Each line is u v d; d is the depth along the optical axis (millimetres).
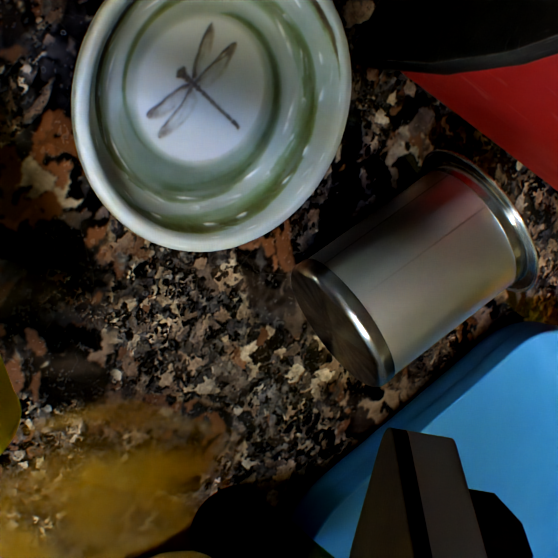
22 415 321
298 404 386
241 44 314
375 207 377
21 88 287
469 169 347
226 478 378
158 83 302
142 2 287
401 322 330
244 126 324
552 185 412
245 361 365
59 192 304
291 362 378
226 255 346
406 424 399
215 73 312
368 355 331
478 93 337
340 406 399
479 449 454
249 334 362
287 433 388
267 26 316
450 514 88
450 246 335
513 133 365
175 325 343
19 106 289
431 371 423
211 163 321
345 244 341
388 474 99
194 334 349
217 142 321
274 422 382
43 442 328
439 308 336
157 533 366
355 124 360
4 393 248
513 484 478
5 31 279
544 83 314
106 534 353
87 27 293
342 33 316
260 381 372
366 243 338
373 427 414
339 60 319
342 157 361
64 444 333
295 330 374
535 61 302
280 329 370
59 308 317
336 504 378
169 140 311
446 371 418
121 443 346
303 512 387
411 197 348
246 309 358
